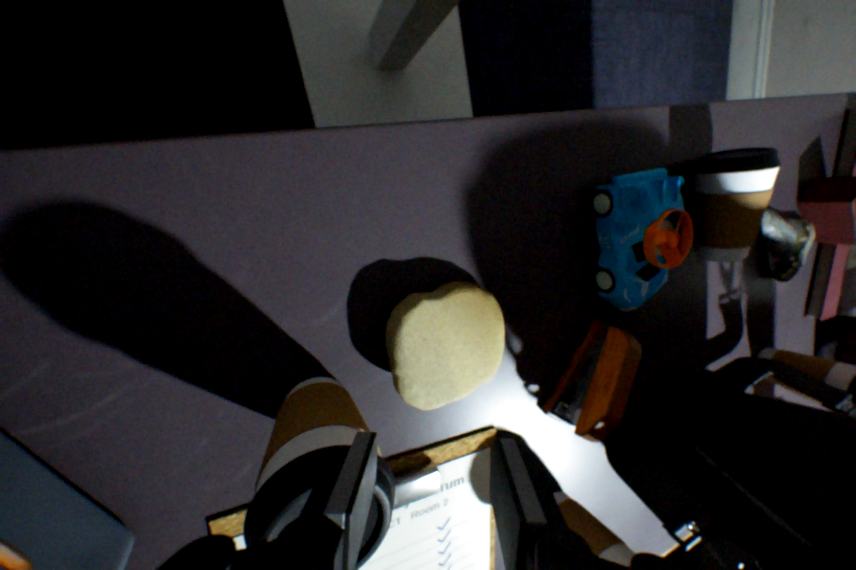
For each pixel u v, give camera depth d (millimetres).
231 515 229
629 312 360
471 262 271
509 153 266
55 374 181
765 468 298
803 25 1434
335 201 221
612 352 305
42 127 780
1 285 167
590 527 315
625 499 423
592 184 306
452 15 1089
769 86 1575
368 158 225
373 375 255
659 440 349
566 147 287
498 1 1153
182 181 188
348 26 978
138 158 178
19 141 770
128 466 203
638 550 459
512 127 263
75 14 768
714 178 320
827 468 288
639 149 321
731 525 287
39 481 175
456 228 260
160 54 838
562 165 289
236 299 209
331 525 75
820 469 288
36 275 171
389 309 250
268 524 131
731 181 312
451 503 304
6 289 168
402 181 237
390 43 862
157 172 183
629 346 298
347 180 222
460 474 302
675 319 395
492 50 1177
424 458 284
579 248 314
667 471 352
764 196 311
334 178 218
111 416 195
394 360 227
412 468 281
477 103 1192
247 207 202
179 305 198
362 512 95
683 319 401
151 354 197
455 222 259
